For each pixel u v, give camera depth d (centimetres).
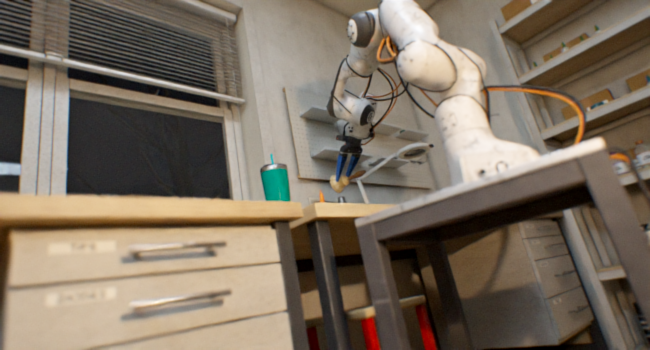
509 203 65.3
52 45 152.3
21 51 135.2
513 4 212.6
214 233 76.7
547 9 204.9
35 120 139.1
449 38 272.1
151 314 64.1
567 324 167.4
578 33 211.8
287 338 78.6
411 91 293.1
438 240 105.1
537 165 62.2
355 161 168.2
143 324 62.8
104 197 63.2
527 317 169.3
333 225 106.3
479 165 80.2
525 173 63.6
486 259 184.9
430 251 105.7
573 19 212.5
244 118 195.7
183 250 71.4
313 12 250.5
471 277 189.8
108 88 160.9
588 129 200.9
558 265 185.0
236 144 192.7
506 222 96.0
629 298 186.3
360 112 146.9
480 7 256.4
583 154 58.9
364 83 259.0
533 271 169.1
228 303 73.3
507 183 64.6
